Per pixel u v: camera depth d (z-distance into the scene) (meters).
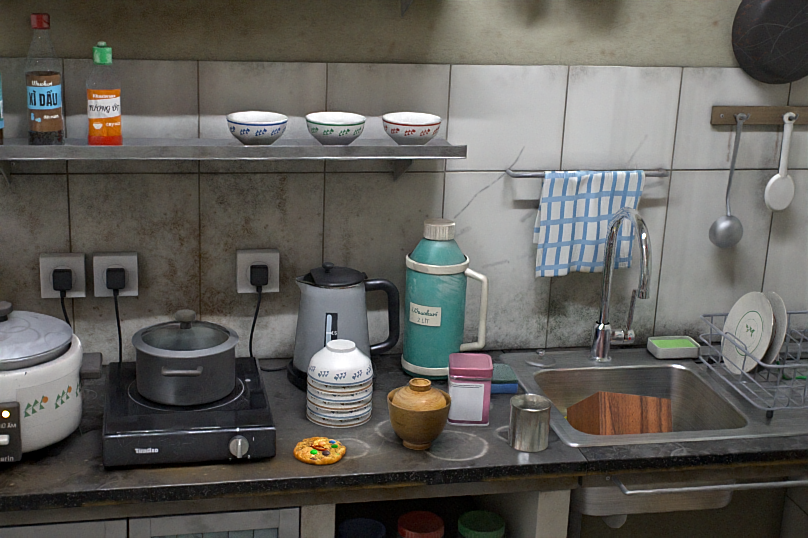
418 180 2.499
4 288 2.391
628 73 2.524
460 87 2.459
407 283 2.453
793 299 2.768
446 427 2.261
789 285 2.755
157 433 2.047
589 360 2.612
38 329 2.069
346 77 2.405
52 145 2.222
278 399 2.352
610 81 2.521
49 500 1.966
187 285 2.465
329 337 2.370
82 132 2.332
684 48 2.543
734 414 2.402
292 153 2.244
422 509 2.576
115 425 2.059
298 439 2.186
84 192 2.367
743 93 2.590
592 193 2.530
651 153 2.588
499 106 2.488
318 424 2.247
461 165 2.509
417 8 2.403
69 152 2.161
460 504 2.604
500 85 2.475
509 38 2.459
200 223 2.433
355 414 2.240
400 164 2.420
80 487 1.983
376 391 2.409
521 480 2.171
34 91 2.191
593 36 2.495
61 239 2.385
